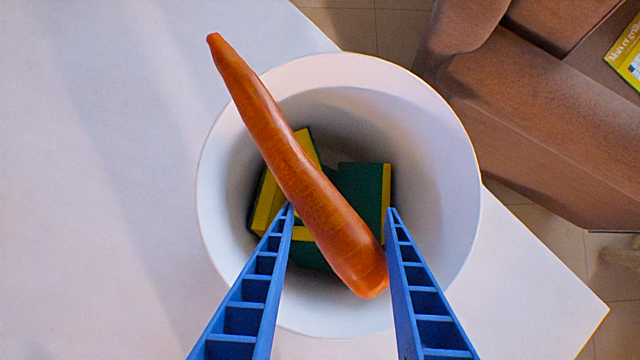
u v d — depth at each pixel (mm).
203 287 573
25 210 558
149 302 562
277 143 191
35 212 559
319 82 360
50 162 570
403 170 470
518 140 909
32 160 567
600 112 760
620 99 780
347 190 506
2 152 564
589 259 1410
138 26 608
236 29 624
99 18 603
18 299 543
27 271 549
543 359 615
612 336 1385
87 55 594
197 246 579
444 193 373
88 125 582
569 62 1000
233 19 626
